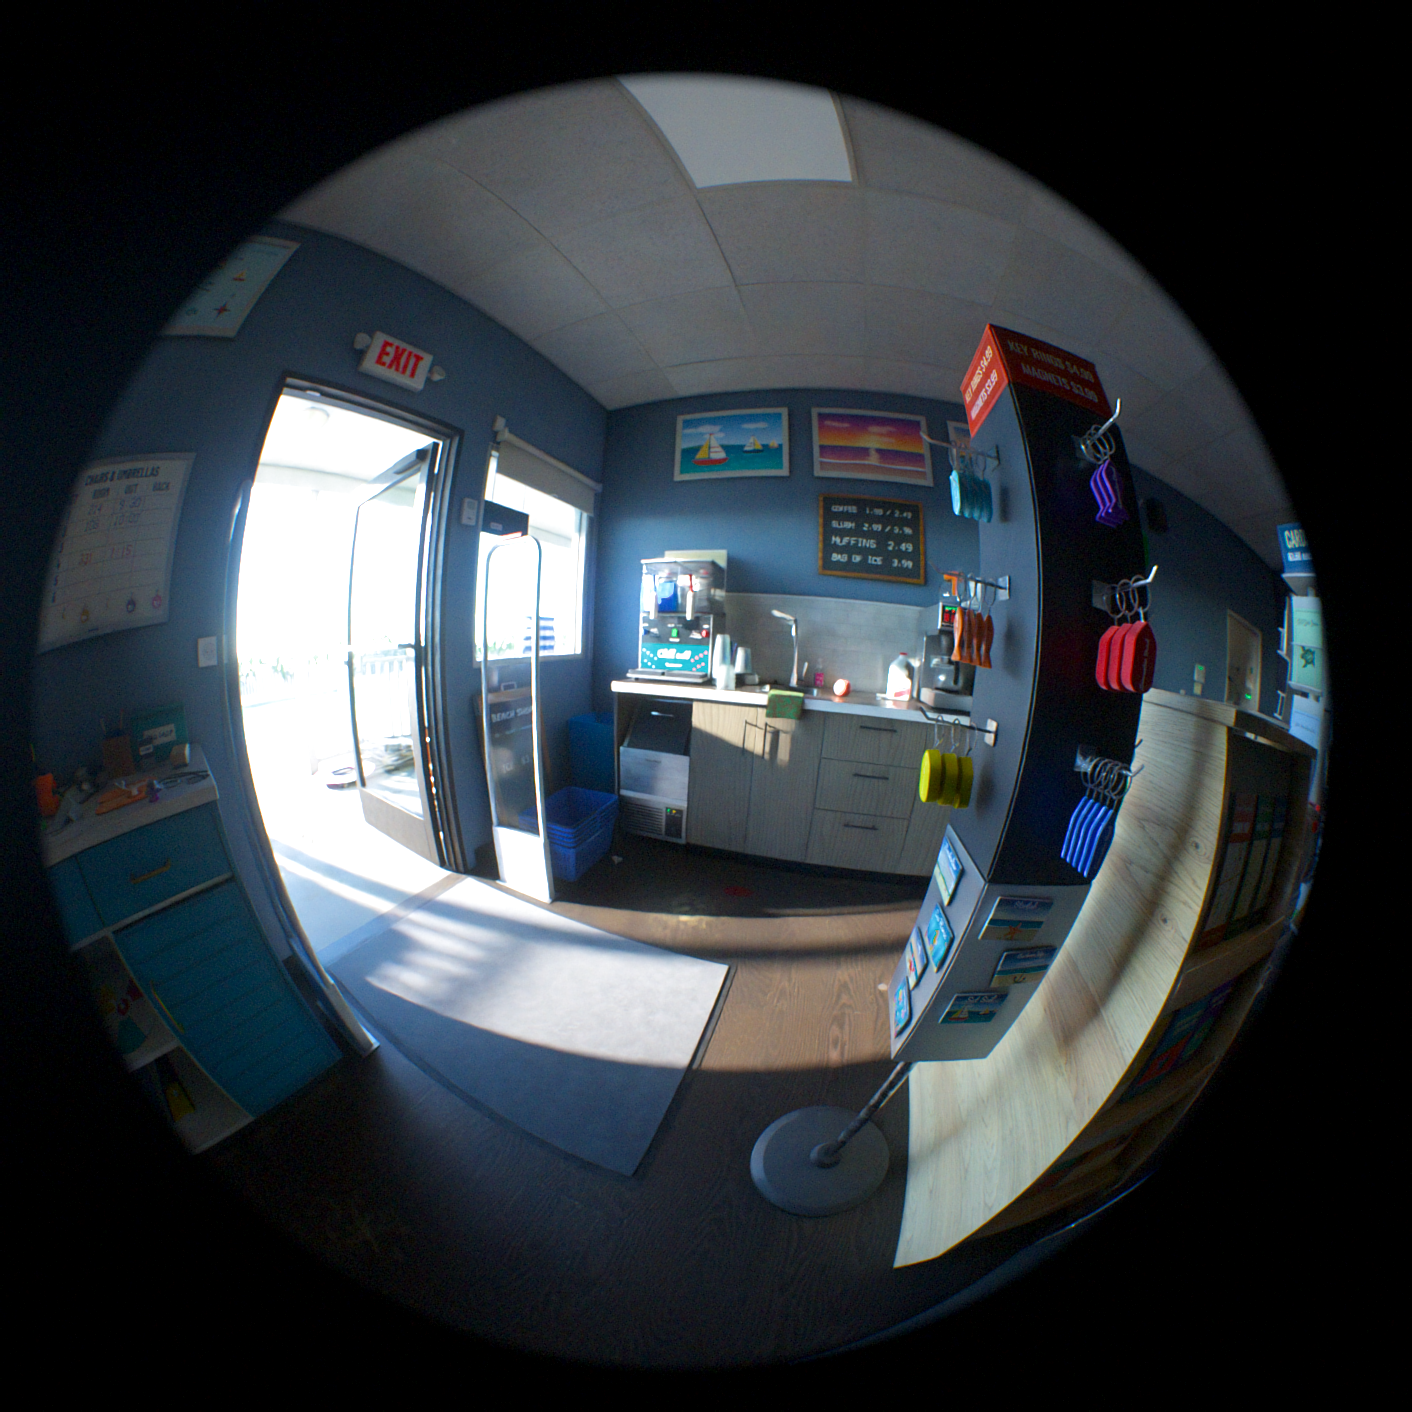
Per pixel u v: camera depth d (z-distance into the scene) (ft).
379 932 3.883
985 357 0.687
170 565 1.208
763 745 5.834
